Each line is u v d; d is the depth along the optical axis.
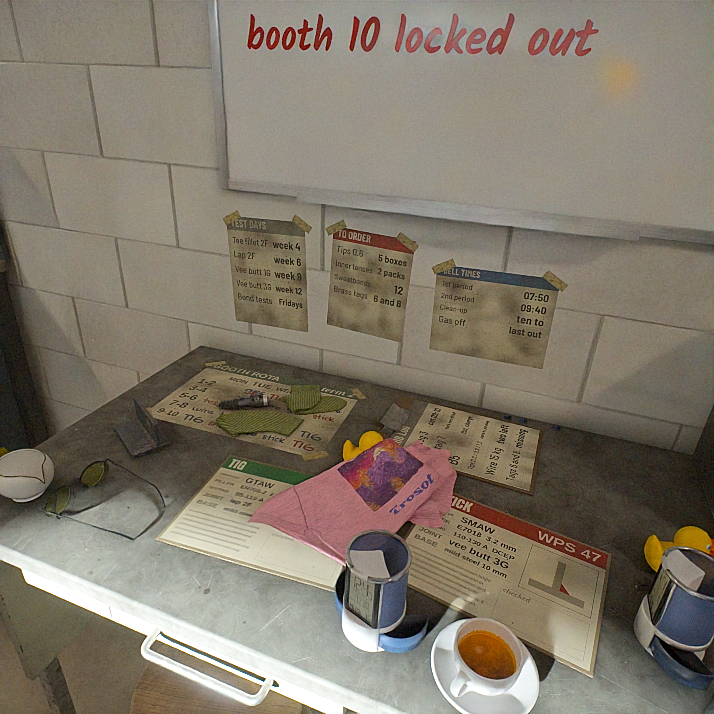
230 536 0.785
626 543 0.815
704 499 0.920
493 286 1.063
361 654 0.629
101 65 1.183
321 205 1.129
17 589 0.943
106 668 1.348
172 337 1.444
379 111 0.996
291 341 1.304
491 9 0.867
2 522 0.791
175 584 0.706
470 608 0.692
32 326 1.638
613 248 0.958
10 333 1.593
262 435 1.029
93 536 0.775
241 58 1.049
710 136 0.832
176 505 0.842
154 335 1.466
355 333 1.228
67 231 1.423
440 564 0.756
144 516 0.817
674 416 1.043
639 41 0.815
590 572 0.756
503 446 1.029
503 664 0.596
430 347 1.170
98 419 1.053
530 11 0.849
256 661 0.627
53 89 1.252
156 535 0.783
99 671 1.340
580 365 1.069
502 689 0.562
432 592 0.712
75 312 1.545
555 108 0.892
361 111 1.008
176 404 1.117
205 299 1.347
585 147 0.899
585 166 0.911
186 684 0.889
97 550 0.752
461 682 0.561
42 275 1.528
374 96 0.988
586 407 1.101
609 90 0.855
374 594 0.589
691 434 1.045
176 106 1.155
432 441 1.032
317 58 0.997
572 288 1.013
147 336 1.477
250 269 1.257
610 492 0.925
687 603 0.594
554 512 0.871
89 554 0.745
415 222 1.070
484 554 0.777
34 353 1.690
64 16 1.164
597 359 1.052
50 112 1.282
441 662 0.613
